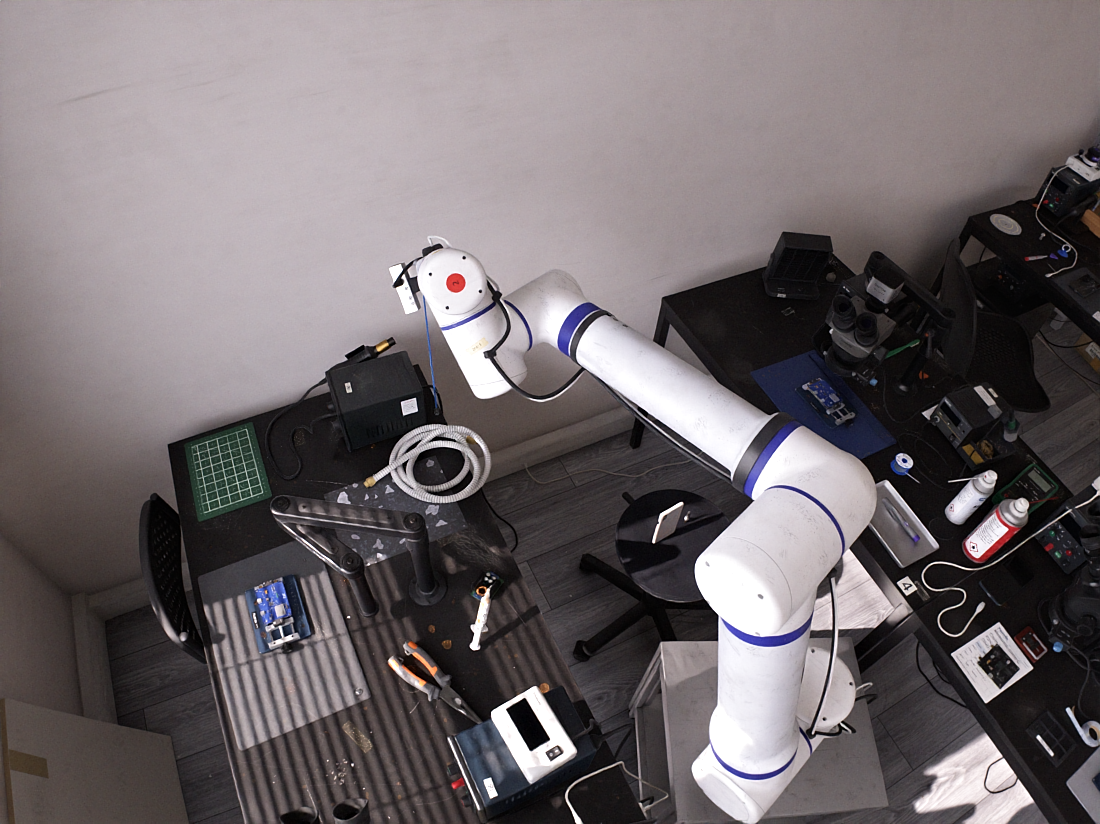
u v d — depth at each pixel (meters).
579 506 2.467
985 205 2.755
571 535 2.393
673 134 1.753
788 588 0.803
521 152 1.596
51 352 1.408
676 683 1.540
